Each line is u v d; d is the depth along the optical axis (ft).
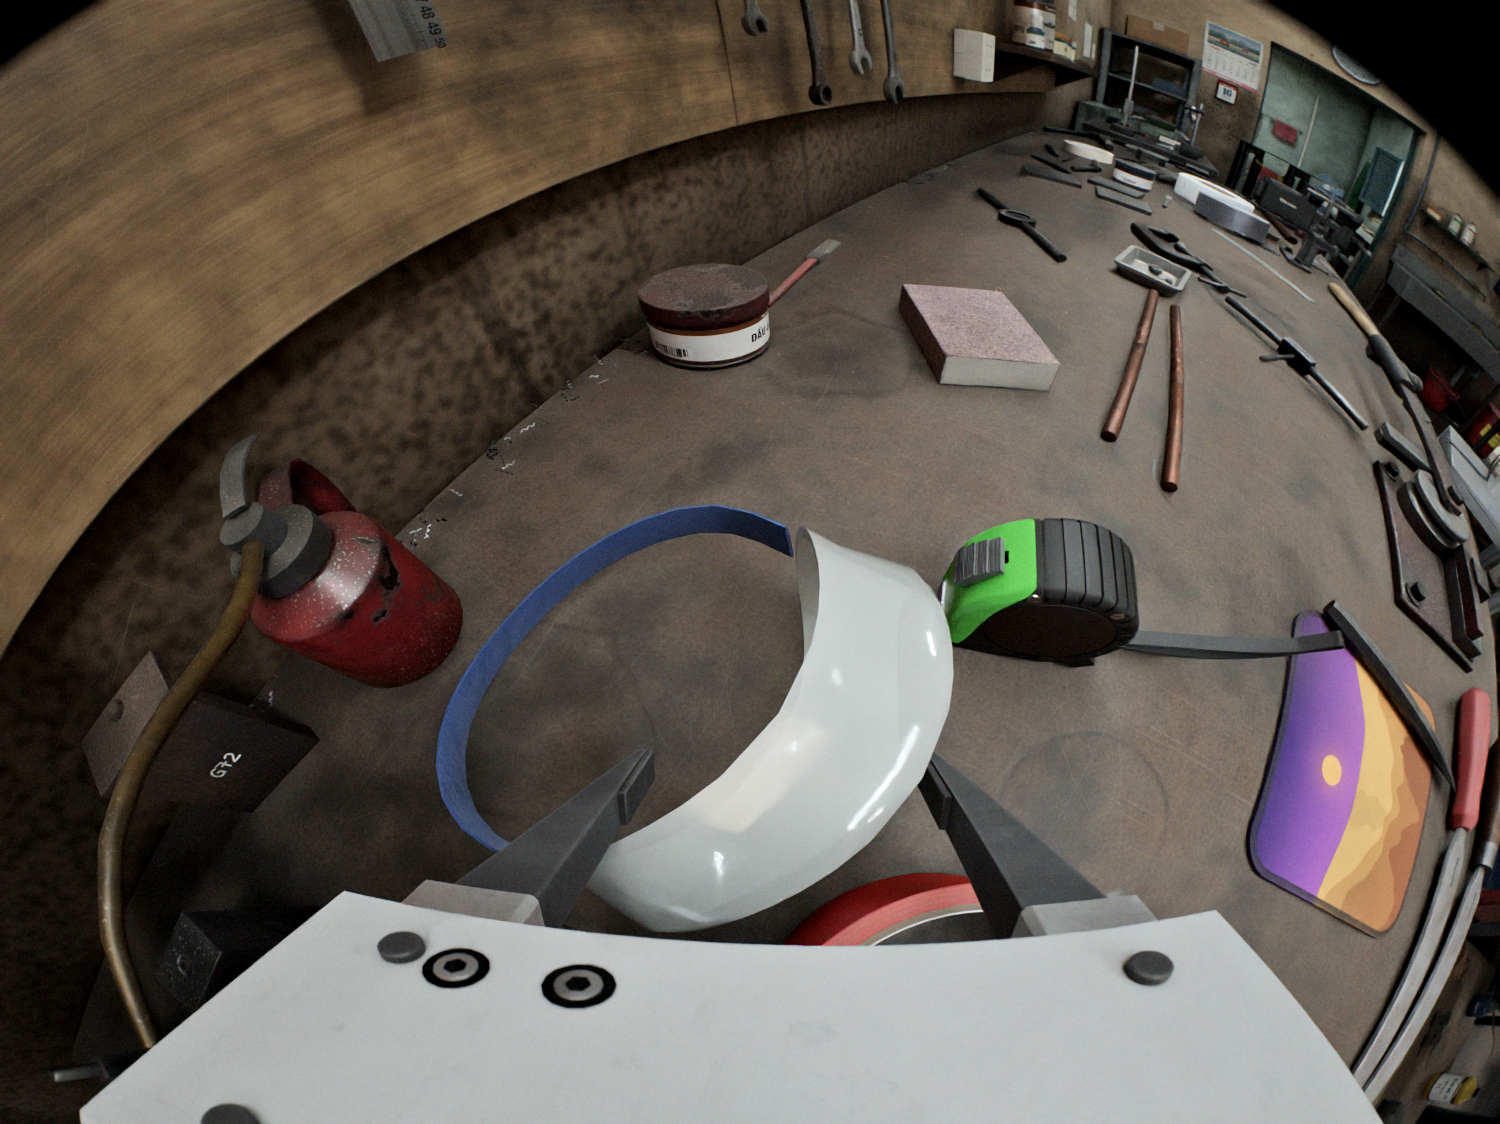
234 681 0.871
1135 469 0.813
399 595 0.676
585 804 0.430
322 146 0.334
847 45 0.641
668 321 0.891
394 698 0.814
